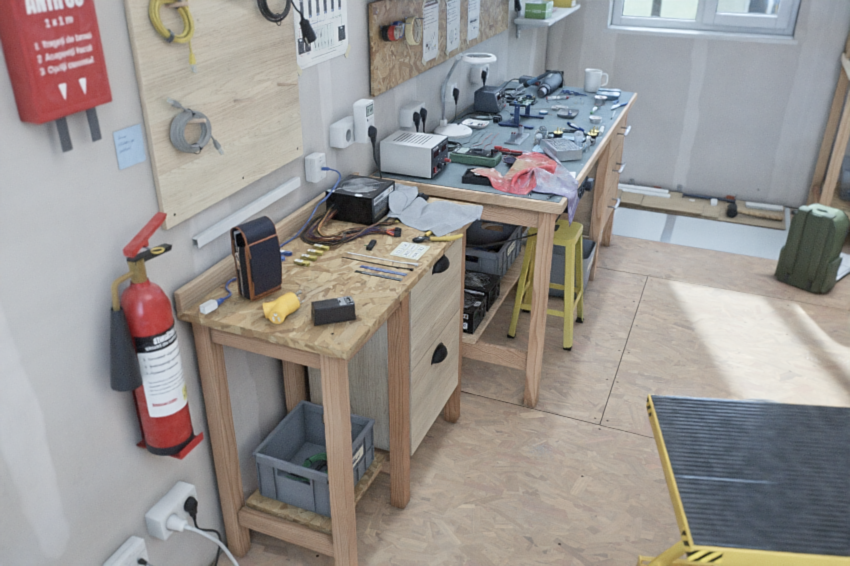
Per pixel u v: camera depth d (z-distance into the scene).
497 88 3.279
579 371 2.910
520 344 3.083
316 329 1.644
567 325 3.004
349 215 2.168
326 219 2.136
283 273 1.886
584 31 4.447
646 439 2.547
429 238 2.055
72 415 1.490
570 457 2.466
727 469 1.486
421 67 2.762
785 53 4.089
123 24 1.429
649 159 4.621
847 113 3.571
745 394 2.777
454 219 2.175
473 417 2.654
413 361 2.074
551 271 3.387
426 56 2.782
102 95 1.354
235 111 1.777
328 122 2.233
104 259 1.494
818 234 3.357
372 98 2.477
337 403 1.682
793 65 4.099
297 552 2.110
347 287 1.819
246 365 2.055
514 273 3.154
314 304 1.657
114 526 1.667
